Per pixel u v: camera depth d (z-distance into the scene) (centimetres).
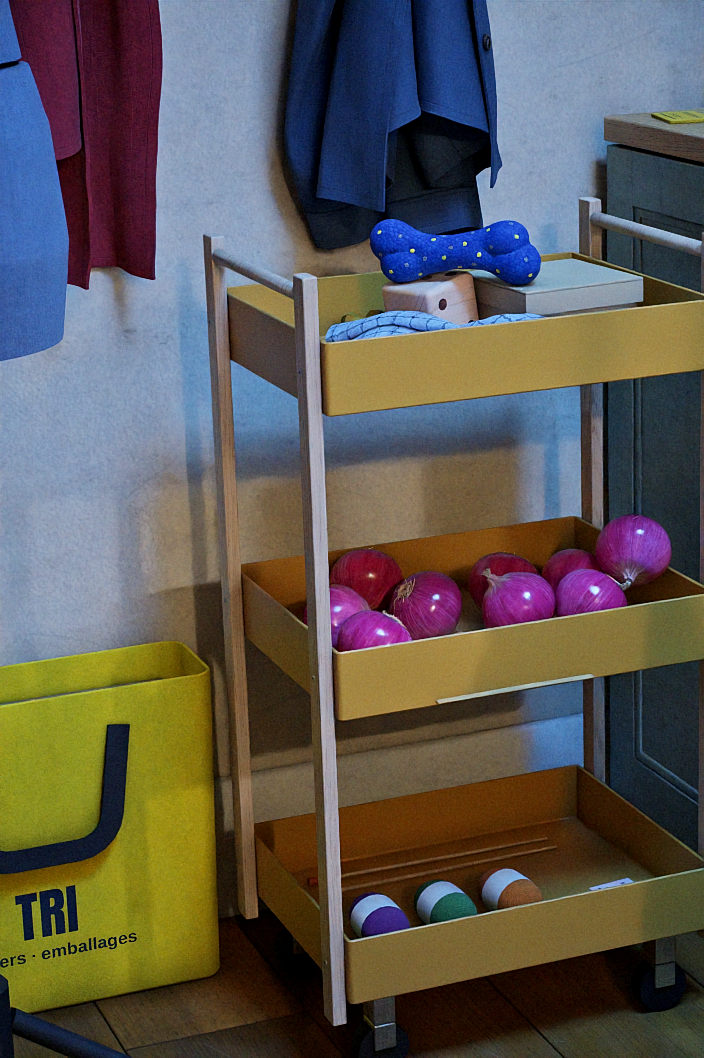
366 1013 243.9
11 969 257.0
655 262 264.9
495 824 275.9
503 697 289.4
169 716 255.9
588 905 245.0
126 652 265.3
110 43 247.4
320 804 233.2
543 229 275.8
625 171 267.4
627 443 275.9
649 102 276.7
